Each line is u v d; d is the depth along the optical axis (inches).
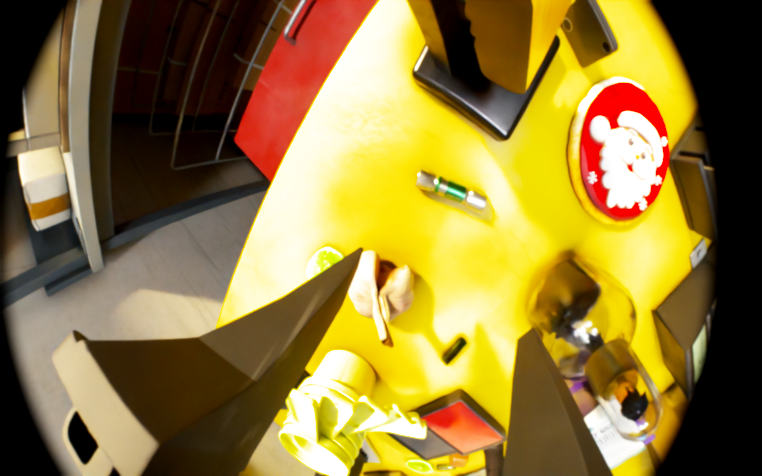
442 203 6.40
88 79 5.69
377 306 6.06
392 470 13.03
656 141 2.92
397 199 6.83
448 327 7.66
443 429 8.91
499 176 5.58
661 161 2.98
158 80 15.62
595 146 3.93
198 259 21.51
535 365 2.51
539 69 3.85
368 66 5.77
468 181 5.94
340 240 7.99
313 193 7.74
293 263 9.11
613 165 3.73
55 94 4.73
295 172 7.71
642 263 4.35
